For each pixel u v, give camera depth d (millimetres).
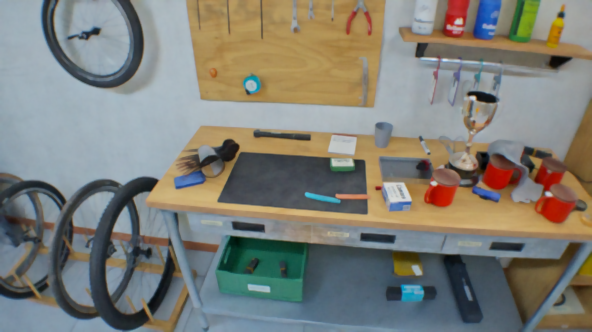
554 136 1399
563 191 1004
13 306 1745
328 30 1275
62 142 1795
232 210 1116
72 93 1602
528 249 1130
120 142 1739
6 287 1524
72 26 1399
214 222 1247
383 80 1376
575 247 1304
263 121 1560
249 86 1403
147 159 1780
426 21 1112
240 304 1580
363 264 1769
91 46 1446
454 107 1397
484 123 1069
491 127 1423
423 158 1304
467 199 1140
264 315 1533
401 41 1277
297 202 1134
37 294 1702
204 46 1372
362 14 1224
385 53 1312
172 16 1332
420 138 1449
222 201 1141
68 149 1818
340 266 1761
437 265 1750
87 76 1427
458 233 1049
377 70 1338
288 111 1514
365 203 1127
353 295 1616
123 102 1596
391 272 1722
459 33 1119
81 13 1361
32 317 1699
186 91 1521
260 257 1800
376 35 1261
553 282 1428
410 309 1544
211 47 1371
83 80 1433
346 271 1734
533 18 1067
